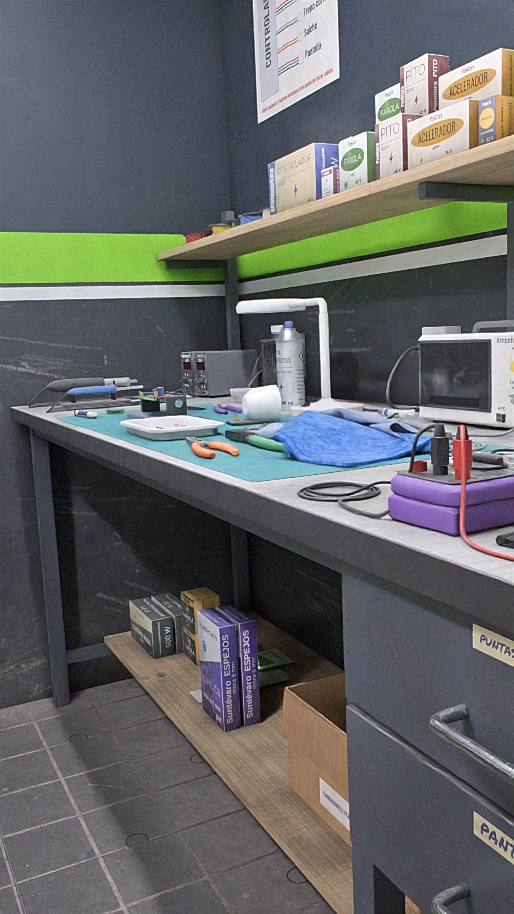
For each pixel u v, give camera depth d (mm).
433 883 655
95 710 2268
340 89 1852
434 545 610
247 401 1472
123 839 1673
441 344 1332
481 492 636
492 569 544
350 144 1424
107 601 2407
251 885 1515
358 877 823
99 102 2229
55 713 2258
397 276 1734
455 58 1505
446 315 1605
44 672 2346
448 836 630
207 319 2444
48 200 2199
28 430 2246
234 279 2410
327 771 1368
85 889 1525
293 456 1047
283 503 791
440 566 578
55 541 2235
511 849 564
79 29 2183
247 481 913
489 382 1243
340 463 965
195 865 1580
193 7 2315
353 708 745
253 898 1480
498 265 1462
